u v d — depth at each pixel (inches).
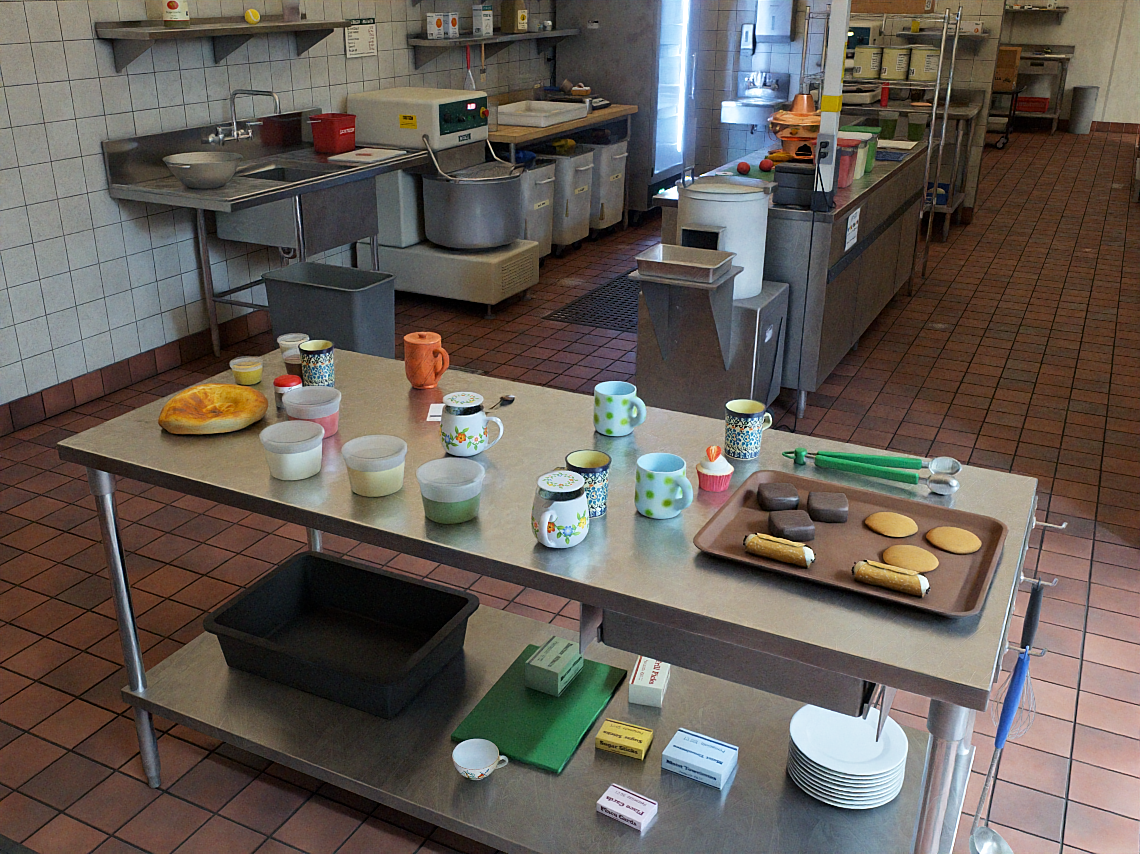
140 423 90.36
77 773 102.69
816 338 177.72
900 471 79.70
